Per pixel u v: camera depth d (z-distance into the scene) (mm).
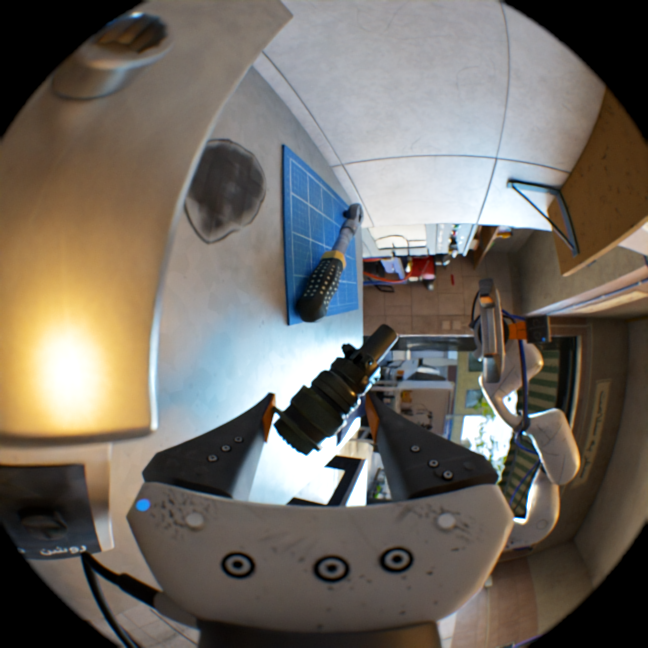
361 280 593
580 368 1801
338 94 231
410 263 1313
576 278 1022
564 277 1193
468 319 2426
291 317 280
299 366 304
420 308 2584
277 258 257
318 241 348
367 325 2840
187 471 71
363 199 527
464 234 943
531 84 99
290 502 837
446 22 64
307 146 313
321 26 109
